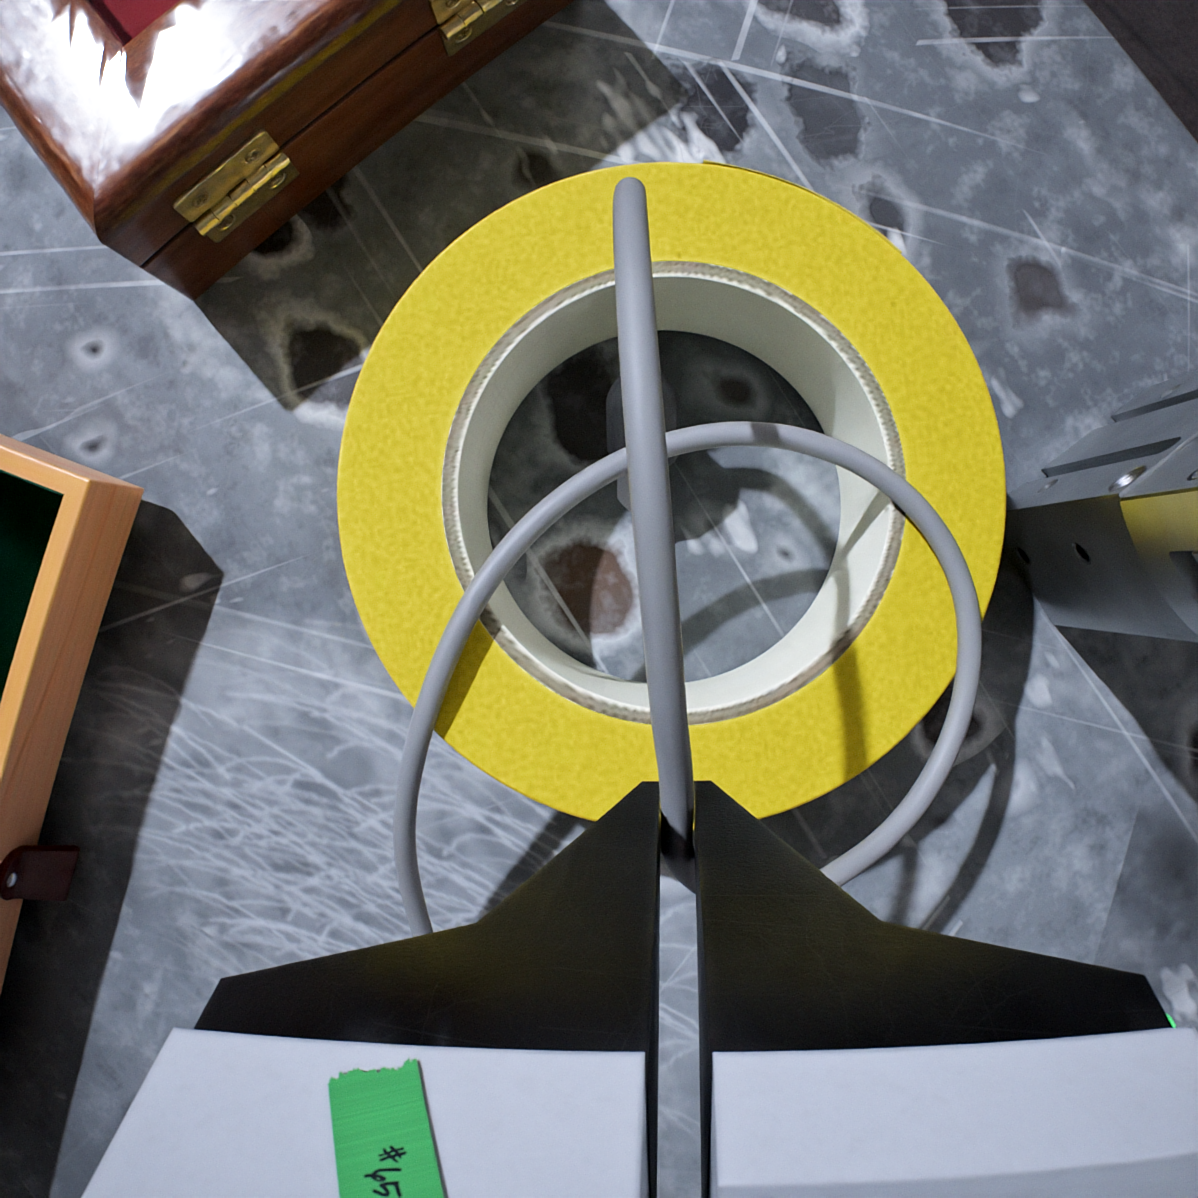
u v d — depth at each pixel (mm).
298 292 203
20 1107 205
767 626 203
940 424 164
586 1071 65
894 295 164
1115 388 203
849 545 190
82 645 192
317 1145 59
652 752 165
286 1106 62
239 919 204
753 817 114
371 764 204
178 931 204
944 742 160
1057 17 202
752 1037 70
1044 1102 59
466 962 81
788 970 78
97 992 205
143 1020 205
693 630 203
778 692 165
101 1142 205
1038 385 203
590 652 204
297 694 204
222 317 203
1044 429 203
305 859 204
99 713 204
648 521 98
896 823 156
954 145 202
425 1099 63
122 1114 205
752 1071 64
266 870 204
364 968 79
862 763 165
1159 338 202
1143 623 162
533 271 164
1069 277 202
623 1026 72
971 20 202
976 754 204
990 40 202
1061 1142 56
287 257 203
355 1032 72
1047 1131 57
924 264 202
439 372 164
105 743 204
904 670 165
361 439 164
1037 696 203
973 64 202
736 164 202
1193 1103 58
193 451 203
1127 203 202
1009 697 203
